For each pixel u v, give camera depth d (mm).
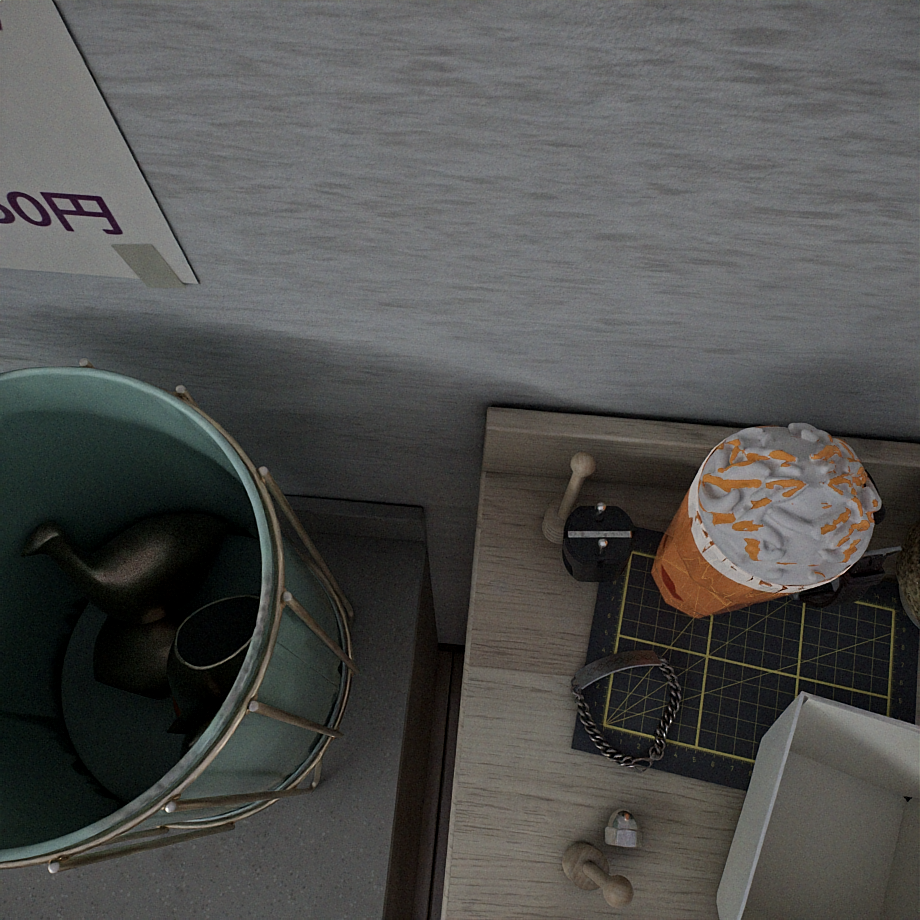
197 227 334
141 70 259
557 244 321
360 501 662
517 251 328
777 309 349
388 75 251
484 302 365
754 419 450
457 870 441
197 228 335
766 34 224
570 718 466
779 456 339
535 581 493
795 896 432
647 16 223
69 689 593
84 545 563
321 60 248
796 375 400
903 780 427
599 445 458
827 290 332
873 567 419
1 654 518
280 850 627
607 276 338
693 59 235
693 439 448
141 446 464
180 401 375
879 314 344
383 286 361
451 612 1084
